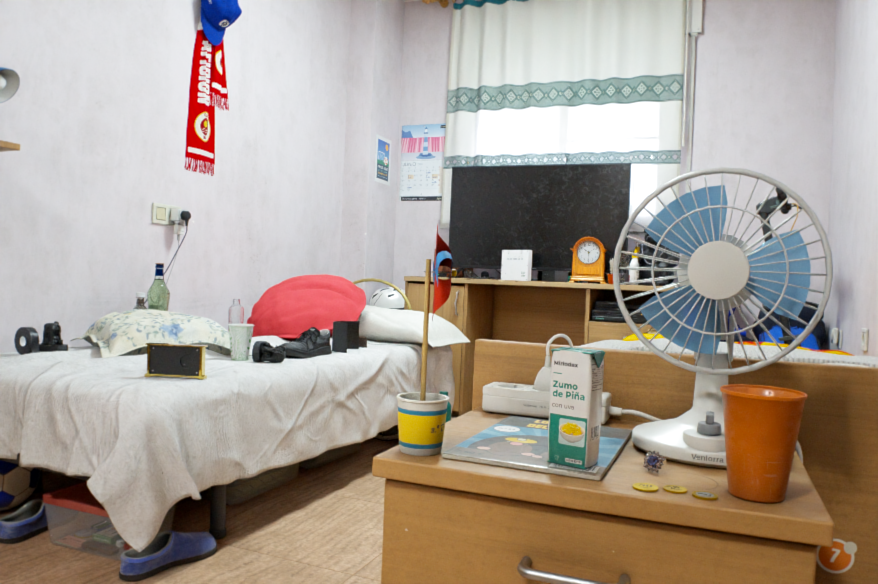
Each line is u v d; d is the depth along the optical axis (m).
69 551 1.640
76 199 2.325
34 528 1.715
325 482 2.333
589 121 3.749
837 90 3.253
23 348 1.932
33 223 2.176
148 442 1.452
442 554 0.701
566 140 3.816
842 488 0.890
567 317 3.815
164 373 1.668
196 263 2.899
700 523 0.595
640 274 3.523
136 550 1.559
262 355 2.035
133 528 1.416
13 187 2.104
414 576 0.713
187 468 1.543
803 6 3.412
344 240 4.003
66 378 1.584
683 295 0.731
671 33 3.588
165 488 1.496
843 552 0.889
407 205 4.266
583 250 3.399
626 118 3.704
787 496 0.628
